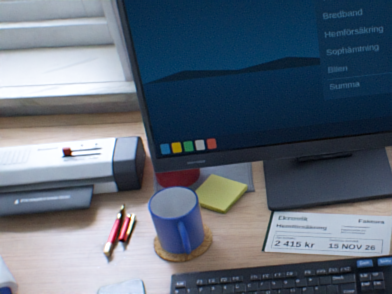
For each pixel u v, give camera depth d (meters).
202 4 1.337
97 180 1.611
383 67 1.414
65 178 1.591
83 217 1.580
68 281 1.461
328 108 1.444
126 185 1.610
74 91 1.779
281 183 1.592
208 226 1.537
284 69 1.402
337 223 1.518
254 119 1.443
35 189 1.604
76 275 1.470
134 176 1.596
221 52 1.379
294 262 1.455
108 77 1.810
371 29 1.379
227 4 1.340
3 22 1.909
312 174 1.604
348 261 1.430
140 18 1.340
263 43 1.377
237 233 1.518
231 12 1.347
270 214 1.549
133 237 1.530
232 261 1.468
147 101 1.412
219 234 1.520
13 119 1.829
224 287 1.401
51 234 1.552
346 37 1.383
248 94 1.419
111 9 1.677
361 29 1.378
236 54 1.382
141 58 1.373
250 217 1.547
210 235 1.511
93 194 1.626
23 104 1.790
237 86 1.411
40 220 1.582
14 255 1.518
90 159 1.603
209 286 1.411
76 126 1.794
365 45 1.392
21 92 1.790
